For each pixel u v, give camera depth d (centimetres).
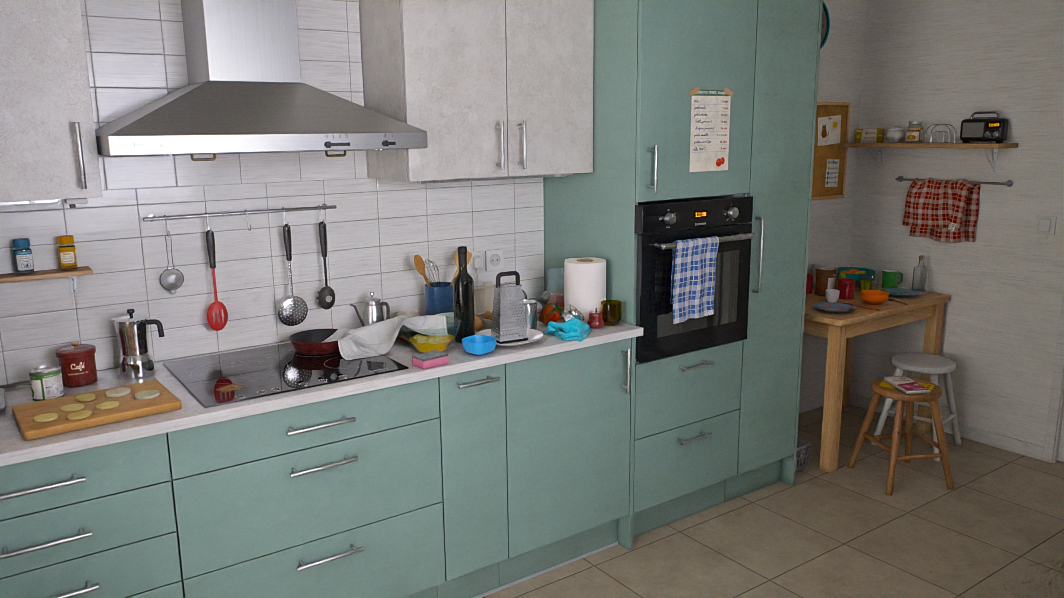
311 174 279.5
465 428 263.4
